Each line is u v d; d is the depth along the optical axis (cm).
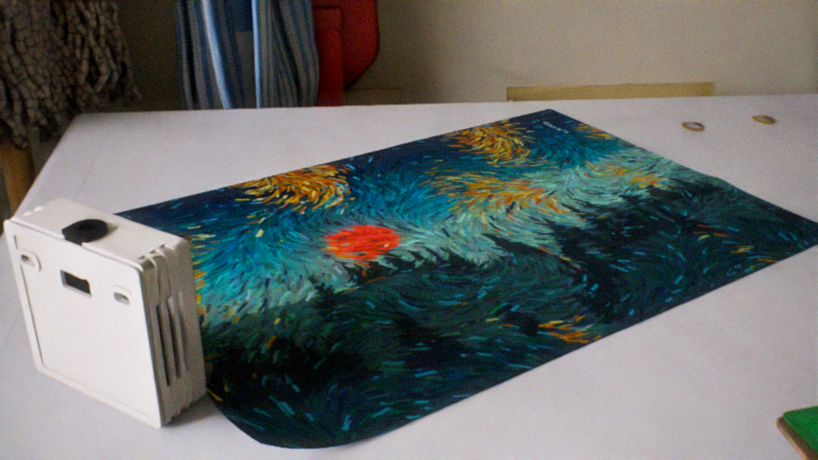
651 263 44.4
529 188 52.3
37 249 32.1
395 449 31.9
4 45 58.5
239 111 64.0
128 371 32.1
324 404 34.0
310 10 69.2
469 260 44.1
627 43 80.8
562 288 42.1
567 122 62.4
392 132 60.4
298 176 53.4
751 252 45.6
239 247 45.1
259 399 34.0
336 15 72.1
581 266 44.0
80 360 33.6
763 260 44.9
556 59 80.6
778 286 42.7
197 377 33.5
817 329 39.4
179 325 31.8
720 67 83.1
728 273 43.6
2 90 58.2
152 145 57.6
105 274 30.4
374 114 63.9
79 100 66.0
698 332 39.0
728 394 35.1
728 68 83.2
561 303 40.9
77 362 33.8
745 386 35.6
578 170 54.8
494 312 40.1
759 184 53.5
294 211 49.0
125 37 74.7
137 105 77.6
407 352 37.2
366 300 40.5
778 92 85.1
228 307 40.1
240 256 44.4
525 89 81.2
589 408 34.2
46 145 78.3
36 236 31.6
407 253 44.9
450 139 59.1
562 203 50.5
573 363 36.8
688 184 53.0
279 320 39.0
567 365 36.7
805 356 37.5
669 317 40.1
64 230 31.2
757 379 36.0
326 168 54.5
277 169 54.4
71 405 33.9
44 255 32.0
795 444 31.9
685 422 33.5
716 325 39.6
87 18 64.1
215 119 62.4
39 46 61.2
